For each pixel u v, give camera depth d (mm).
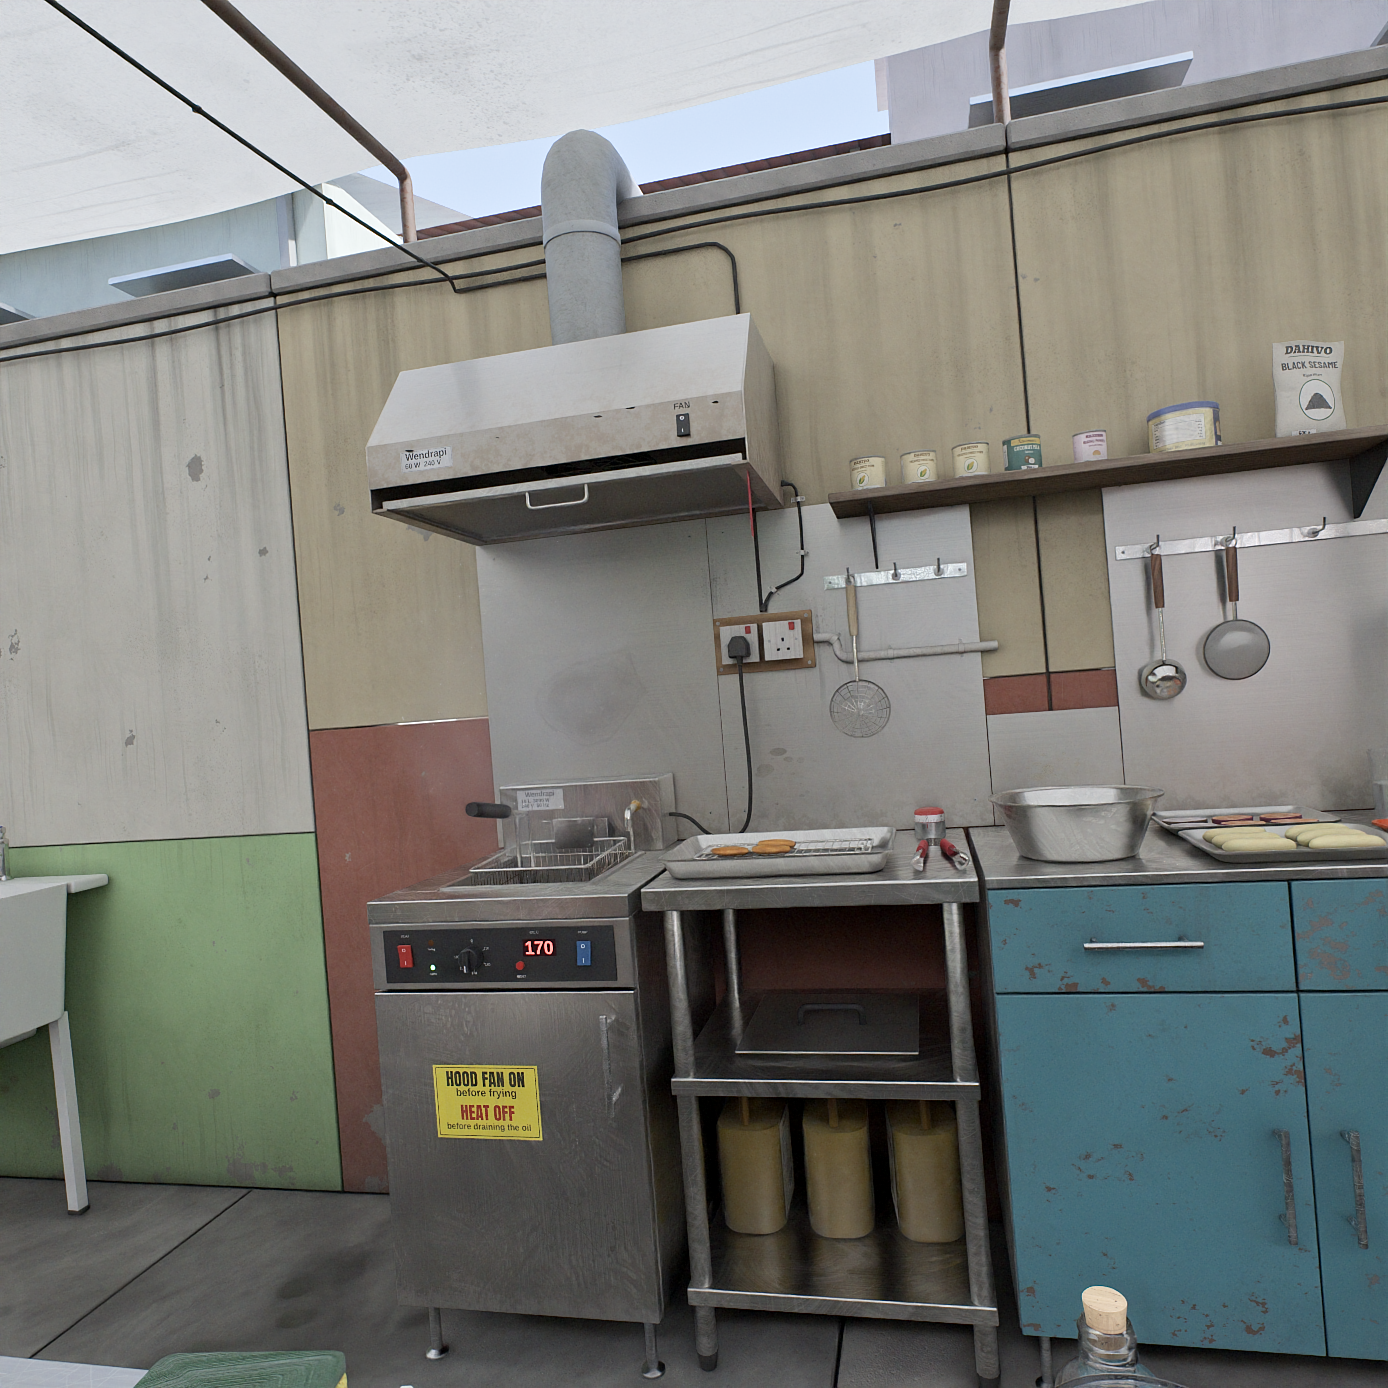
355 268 2394
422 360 2378
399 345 2391
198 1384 445
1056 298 2044
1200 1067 1480
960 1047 1587
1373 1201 1429
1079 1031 1519
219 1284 2085
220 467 2512
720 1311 1860
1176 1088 1488
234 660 2511
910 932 2131
